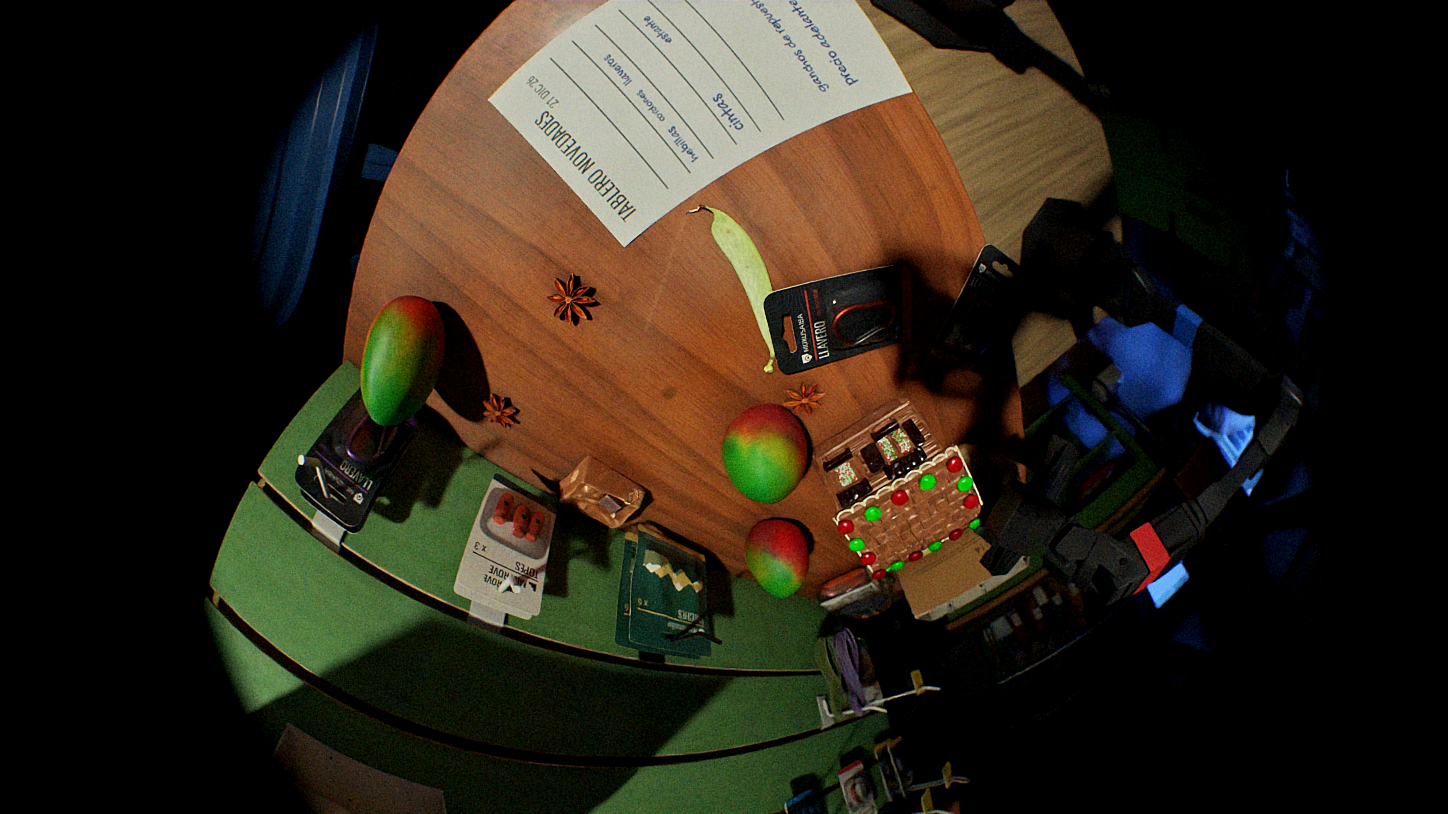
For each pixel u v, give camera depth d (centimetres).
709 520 37.2
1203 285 85.1
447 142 7.8
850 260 20.1
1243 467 8.5
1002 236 33.9
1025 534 19.7
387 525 13.7
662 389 24.6
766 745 31.6
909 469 24.7
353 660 6.4
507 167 11.0
